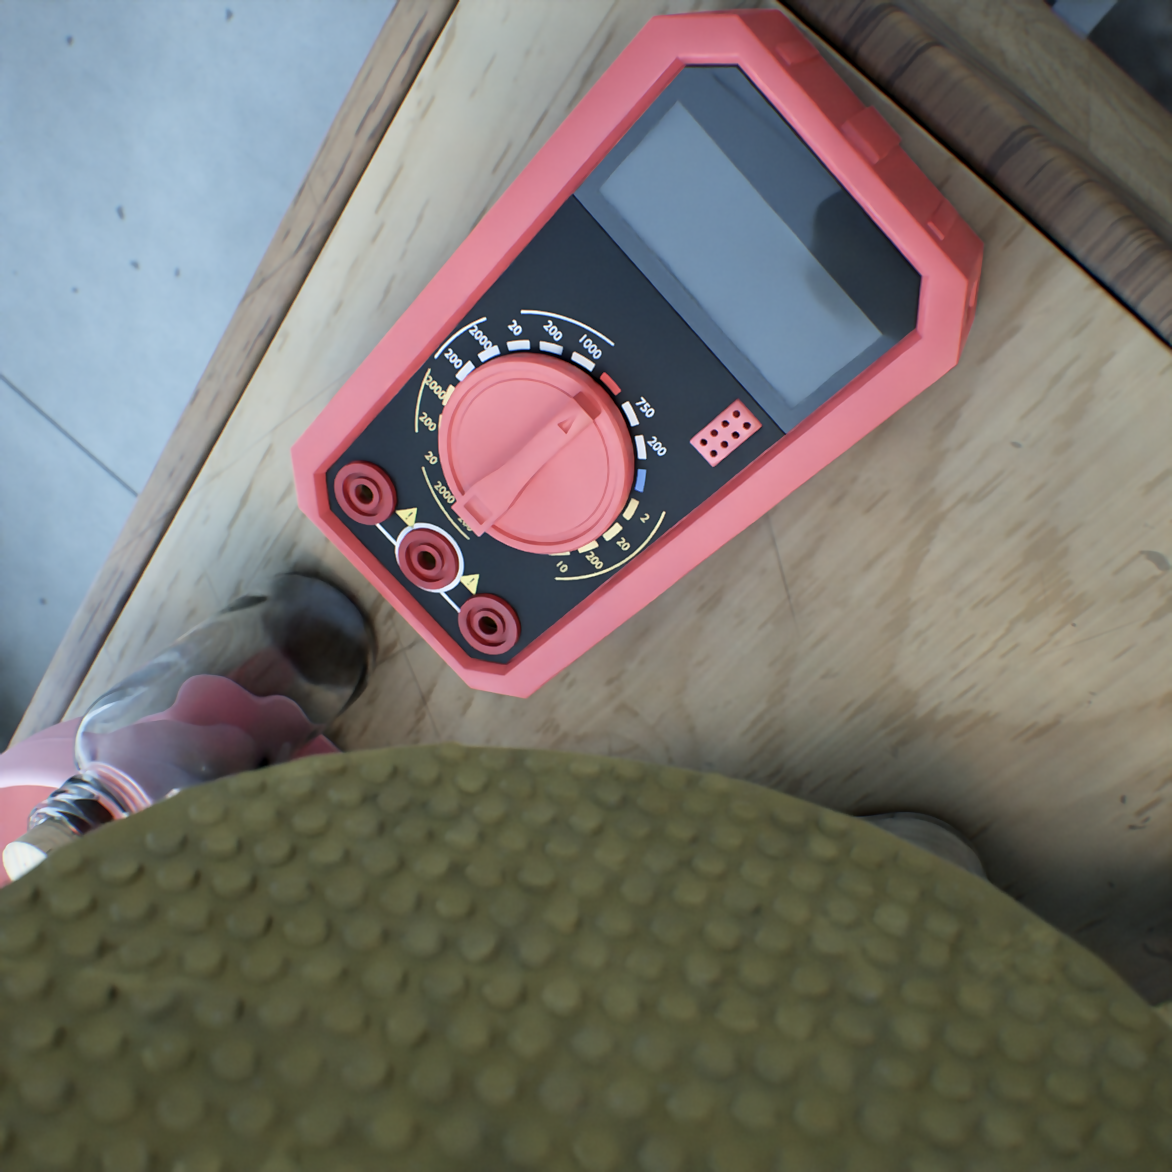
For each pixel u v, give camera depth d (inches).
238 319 10.98
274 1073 2.95
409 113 9.52
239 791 3.95
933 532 9.41
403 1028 3.11
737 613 10.37
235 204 51.64
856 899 3.92
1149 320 8.20
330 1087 2.94
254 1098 2.84
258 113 49.36
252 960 3.25
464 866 3.78
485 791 4.17
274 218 51.23
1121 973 10.52
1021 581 9.32
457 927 3.52
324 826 3.84
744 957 3.59
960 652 9.77
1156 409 8.42
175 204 52.78
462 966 3.38
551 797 4.18
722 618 10.45
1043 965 3.71
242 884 3.52
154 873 3.55
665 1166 2.83
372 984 3.24
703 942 3.62
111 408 59.33
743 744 10.95
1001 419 8.84
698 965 3.48
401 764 4.25
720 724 10.95
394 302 10.30
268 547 12.06
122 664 13.65
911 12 8.18
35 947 3.20
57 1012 3.02
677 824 4.11
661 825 4.13
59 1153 2.61
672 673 10.90
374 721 12.58
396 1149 2.79
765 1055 3.20
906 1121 3.10
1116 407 8.51
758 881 3.91
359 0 45.71
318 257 10.40
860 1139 3.02
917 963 3.67
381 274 10.23
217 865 3.62
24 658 70.30
